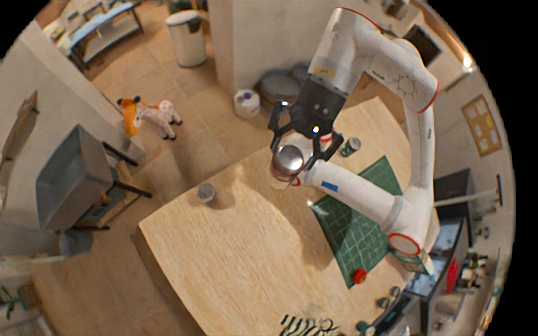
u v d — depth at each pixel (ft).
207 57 5.304
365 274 1.906
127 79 5.257
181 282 2.122
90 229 3.639
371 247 2.155
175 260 2.154
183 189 4.694
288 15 2.227
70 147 2.421
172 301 4.342
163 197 4.671
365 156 2.324
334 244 2.168
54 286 4.229
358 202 1.284
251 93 4.355
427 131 0.600
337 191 1.406
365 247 2.157
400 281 2.078
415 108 0.421
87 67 5.274
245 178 2.272
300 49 3.658
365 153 2.330
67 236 3.903
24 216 2.272
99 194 2.802
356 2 1.479
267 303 2.091
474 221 1.422
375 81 5.083
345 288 2.099
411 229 0.909
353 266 2.128
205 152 4.811
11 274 2.380
